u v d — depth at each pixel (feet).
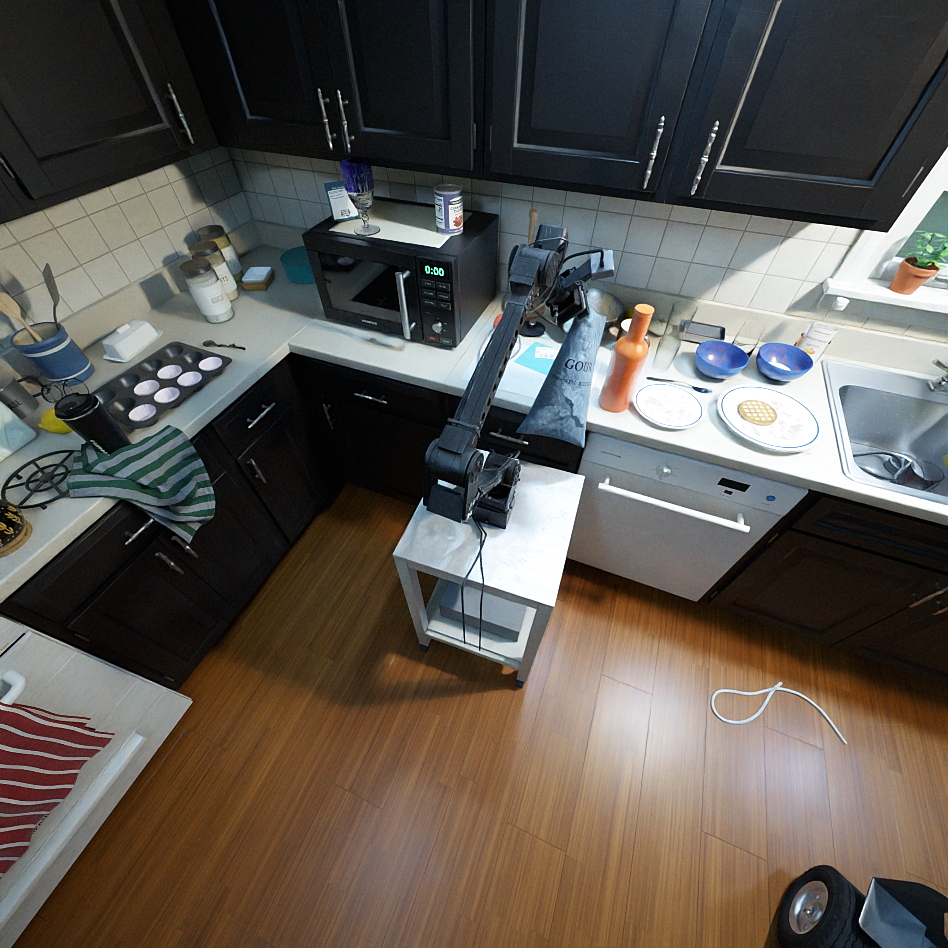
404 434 5.316
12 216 3.232
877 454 4.582
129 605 3.969
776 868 4.213
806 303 4.411
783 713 5.082
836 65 2.572
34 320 4.290
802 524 3.970
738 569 4.866
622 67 2.924
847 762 4.770
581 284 2.774
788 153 2.923
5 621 2.957
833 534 3.920
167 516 3.862
